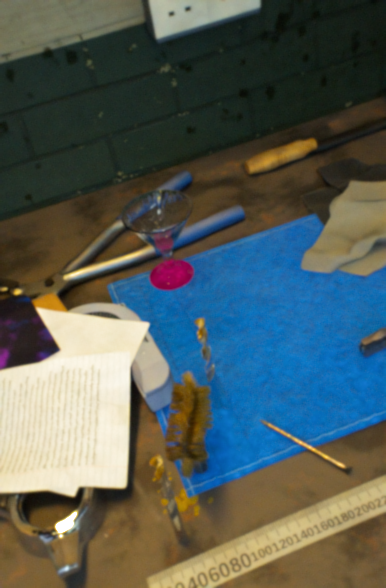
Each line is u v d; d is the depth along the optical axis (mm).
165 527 627
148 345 735
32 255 954
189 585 585
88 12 892
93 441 668
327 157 1016
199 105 1026
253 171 999
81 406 692
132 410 729
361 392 696
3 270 940
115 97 975
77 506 657
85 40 912
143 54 949
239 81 1023
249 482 646
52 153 997
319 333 761
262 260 865
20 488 643
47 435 683
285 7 976
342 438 665
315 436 666
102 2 890
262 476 649
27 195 1026
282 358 743
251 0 904
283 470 650
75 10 885
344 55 1056
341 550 588
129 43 934
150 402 706
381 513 606
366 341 714
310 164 1010
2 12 859
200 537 615
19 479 652
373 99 1125
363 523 602
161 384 698
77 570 588
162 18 880
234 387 725
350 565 578
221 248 895
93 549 623
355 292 799
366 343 713
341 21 1019
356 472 637
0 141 960
